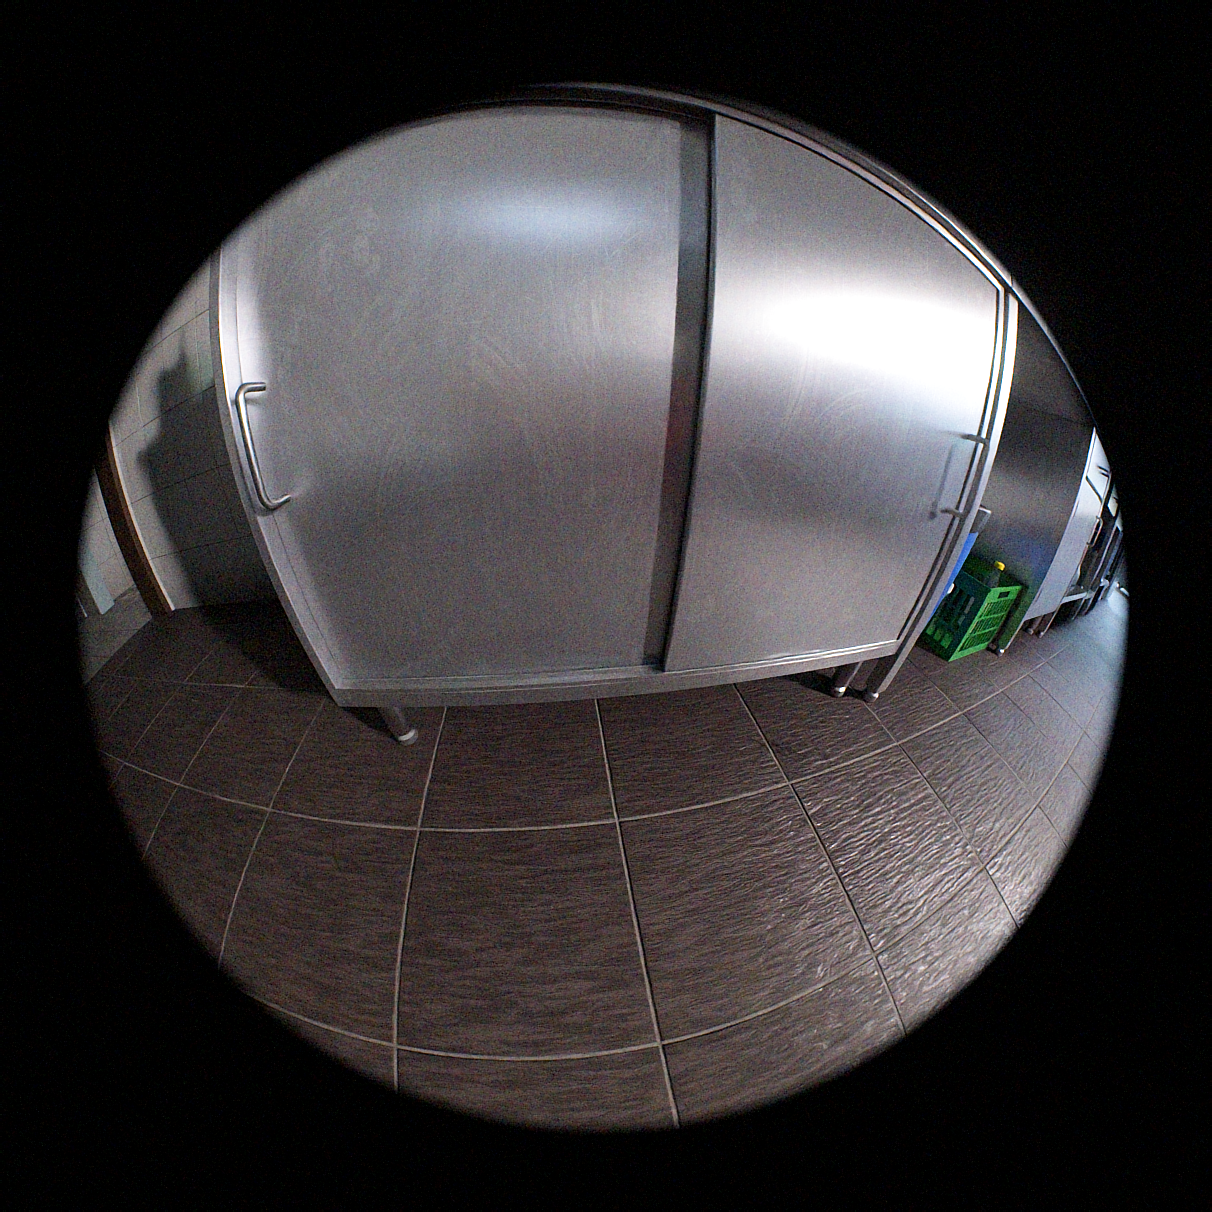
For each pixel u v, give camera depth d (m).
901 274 0.187
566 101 0.099
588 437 0.291
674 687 0.460
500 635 0.399
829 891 0.318
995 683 0.618
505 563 0.349
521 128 0.115
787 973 0.239
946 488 0.344
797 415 0.280
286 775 0.421
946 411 0.279
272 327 0.171
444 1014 0.199
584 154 0.140
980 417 0.282
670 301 0.228
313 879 0.296
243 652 0.669
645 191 0.166
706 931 0.300
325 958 0.213
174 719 0.433
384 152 0.102
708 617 0.405
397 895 0.312
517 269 0.199
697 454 0.296
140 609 0.795
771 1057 0.152
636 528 0.348
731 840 0.403
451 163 0.128
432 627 0.379
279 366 0.194
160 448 0.517
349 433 0.248
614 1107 0.122
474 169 0.136
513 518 0.323
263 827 0.332
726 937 0.291
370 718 0.559
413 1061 0.139
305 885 0.284
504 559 0.346
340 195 0.117
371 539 0.308
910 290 0.196
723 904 0.327
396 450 0.267
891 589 0.434
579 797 0.467
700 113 0.107
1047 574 0.533
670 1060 0.169
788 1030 0.177
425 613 0.367
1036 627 0.872
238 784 0.376
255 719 0.502
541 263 0.199
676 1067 0.161
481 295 0.207
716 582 0.378
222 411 0.181
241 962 0.152
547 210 0.171
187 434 0.541
